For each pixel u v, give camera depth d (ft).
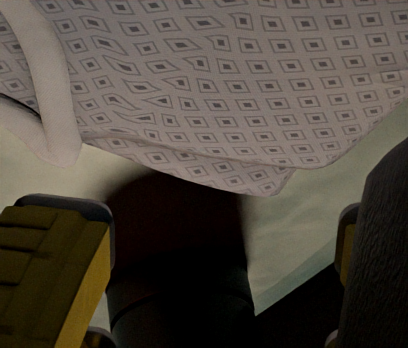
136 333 1.501
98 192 1.394
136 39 1.063
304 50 1.079
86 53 1.085
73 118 1.174
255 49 1.076
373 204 0.171
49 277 0.568
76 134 1.198
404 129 1.386
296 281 1.701
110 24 1.046
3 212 0.622
